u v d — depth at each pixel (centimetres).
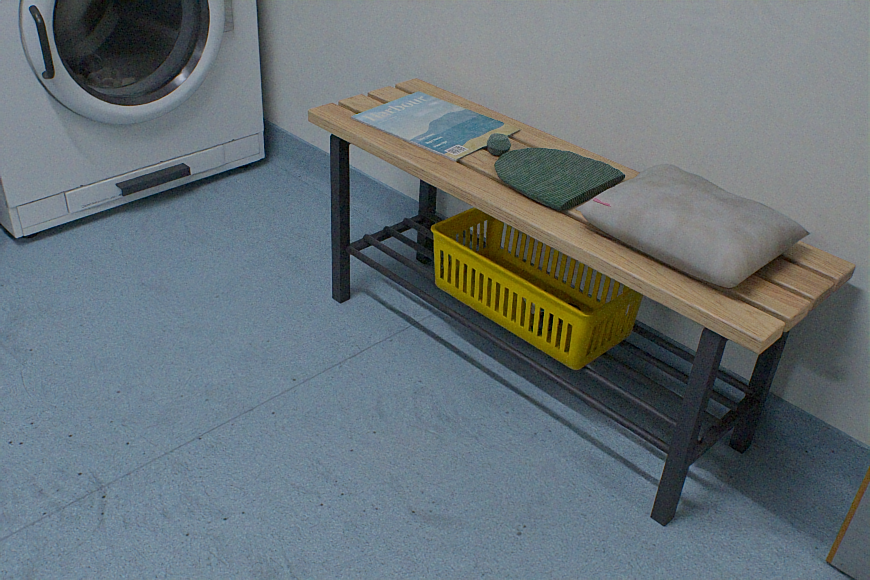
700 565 144.9
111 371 178.3
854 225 142.3
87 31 260.2
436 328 196.5
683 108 157.4
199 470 156.9
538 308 162.2
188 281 206.9
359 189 238.4
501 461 162.8
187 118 232.2
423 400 175.9
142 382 176.0
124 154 223.6
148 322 192.7
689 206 135.8
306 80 238.4
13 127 200.3
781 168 148.0
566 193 151.5
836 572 145.0
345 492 154.4
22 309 194.2
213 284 206.4
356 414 171.5
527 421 172.3
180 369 180.0
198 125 235.6
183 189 244.9
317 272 213.0
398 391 177.8
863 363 150.0
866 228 141.0
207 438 163.7
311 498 152.8
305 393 175.8
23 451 158.4
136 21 252.1
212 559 140.9
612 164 167.6
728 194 143.7
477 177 159.9
